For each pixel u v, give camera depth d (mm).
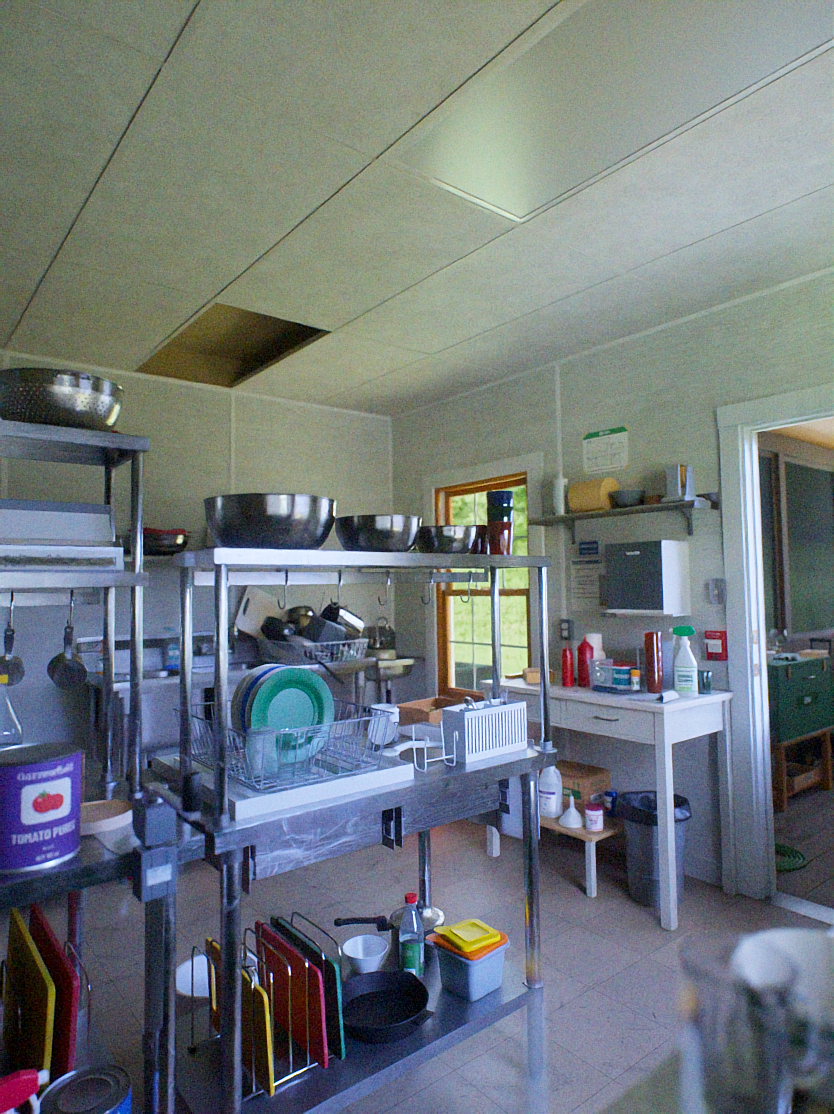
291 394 4464
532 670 3501
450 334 3450
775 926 2698
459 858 3426
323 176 2112
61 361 3720
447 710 1860
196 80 1701
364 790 1574
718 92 1784
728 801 2993
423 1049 1643
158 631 3969
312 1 1483
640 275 2825
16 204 2237
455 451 4517
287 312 3143
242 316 3661
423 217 2355
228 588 4244
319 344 3560
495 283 2877
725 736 3009
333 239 2493
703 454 3175
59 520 1520
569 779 3372
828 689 4465
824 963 643
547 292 2974
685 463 3244
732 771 3018
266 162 2038
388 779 1619
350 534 1650
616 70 1702
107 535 1560
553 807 3252
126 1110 1260
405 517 1652
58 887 1145
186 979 2046
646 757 3374
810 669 4315
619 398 3537
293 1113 1443
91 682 3425
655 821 2850
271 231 2431
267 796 1428
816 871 3204
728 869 2987
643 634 3401
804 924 2710
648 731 2773
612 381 3573
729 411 3065
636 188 2203
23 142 1930
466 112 1843
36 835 1157
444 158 2040
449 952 1849
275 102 1788
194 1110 1456
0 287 2839
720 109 1842
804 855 3353
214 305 3514
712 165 2088
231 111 1819
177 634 4032
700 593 3173
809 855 3392
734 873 2985
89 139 1922
